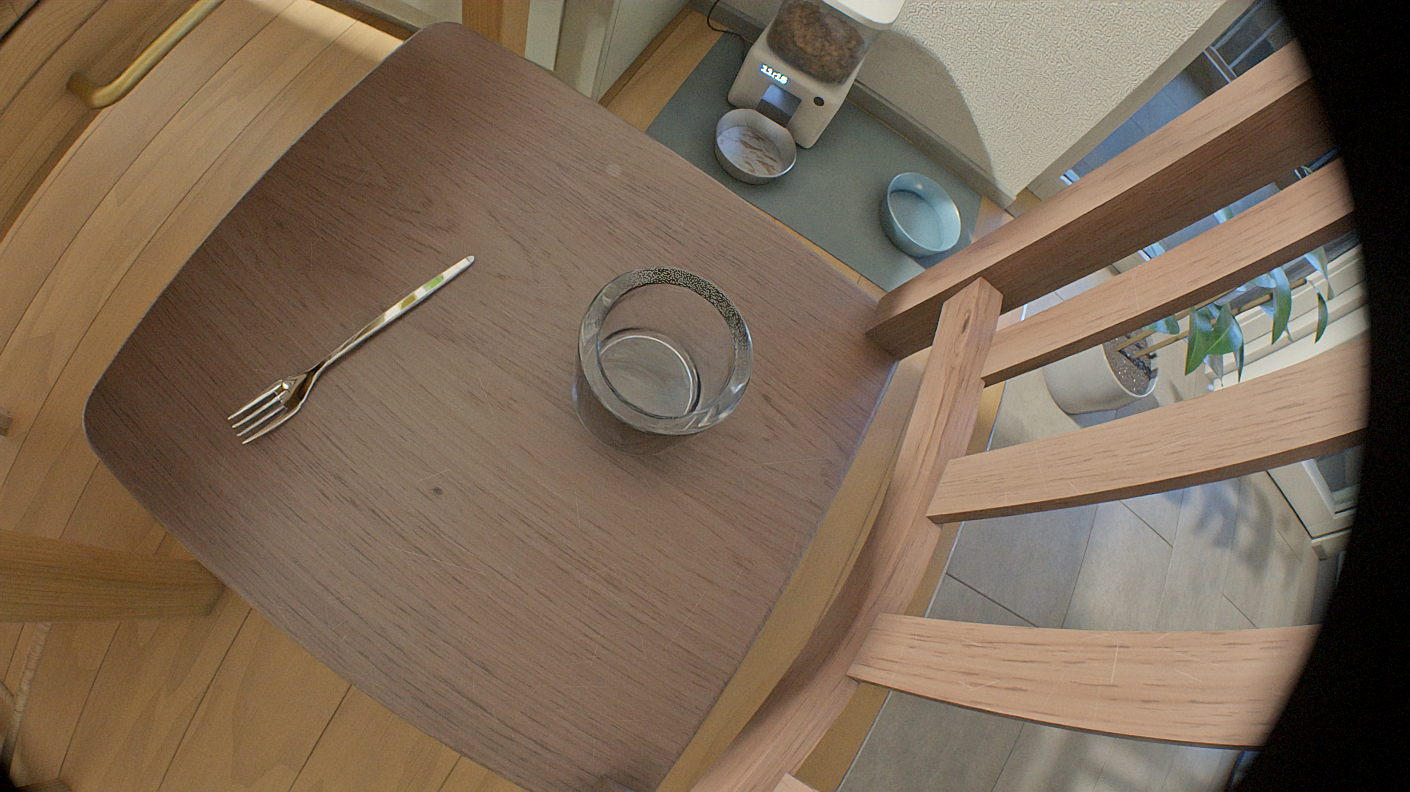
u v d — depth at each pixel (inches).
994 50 34.64
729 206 18.43
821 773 30.30
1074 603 35.91
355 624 13.44
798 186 41.18
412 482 14.70
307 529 13.88
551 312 16.55
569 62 34.45
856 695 32.01
